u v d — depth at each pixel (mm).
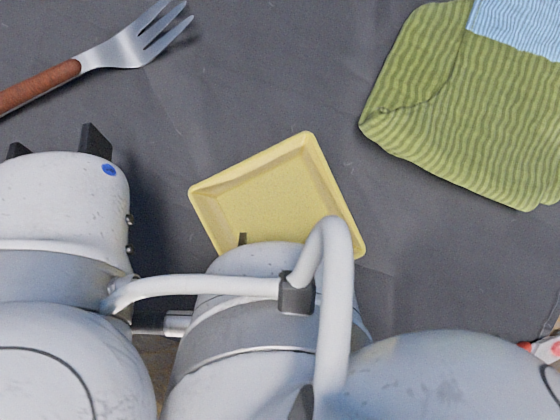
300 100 238
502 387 57
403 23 231
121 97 239
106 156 194
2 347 76
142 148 243
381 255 252
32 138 242
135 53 233
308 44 233
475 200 246
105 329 93
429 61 218
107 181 165
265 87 237
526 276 253
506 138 221
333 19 231
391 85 219
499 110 221
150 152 244
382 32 232
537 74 220
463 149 215
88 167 163
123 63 232
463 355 65
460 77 217
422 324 258
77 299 129
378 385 63
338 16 231
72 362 80
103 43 227
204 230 250
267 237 245
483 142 218
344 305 72
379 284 255
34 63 235
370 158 243
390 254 252
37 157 160
